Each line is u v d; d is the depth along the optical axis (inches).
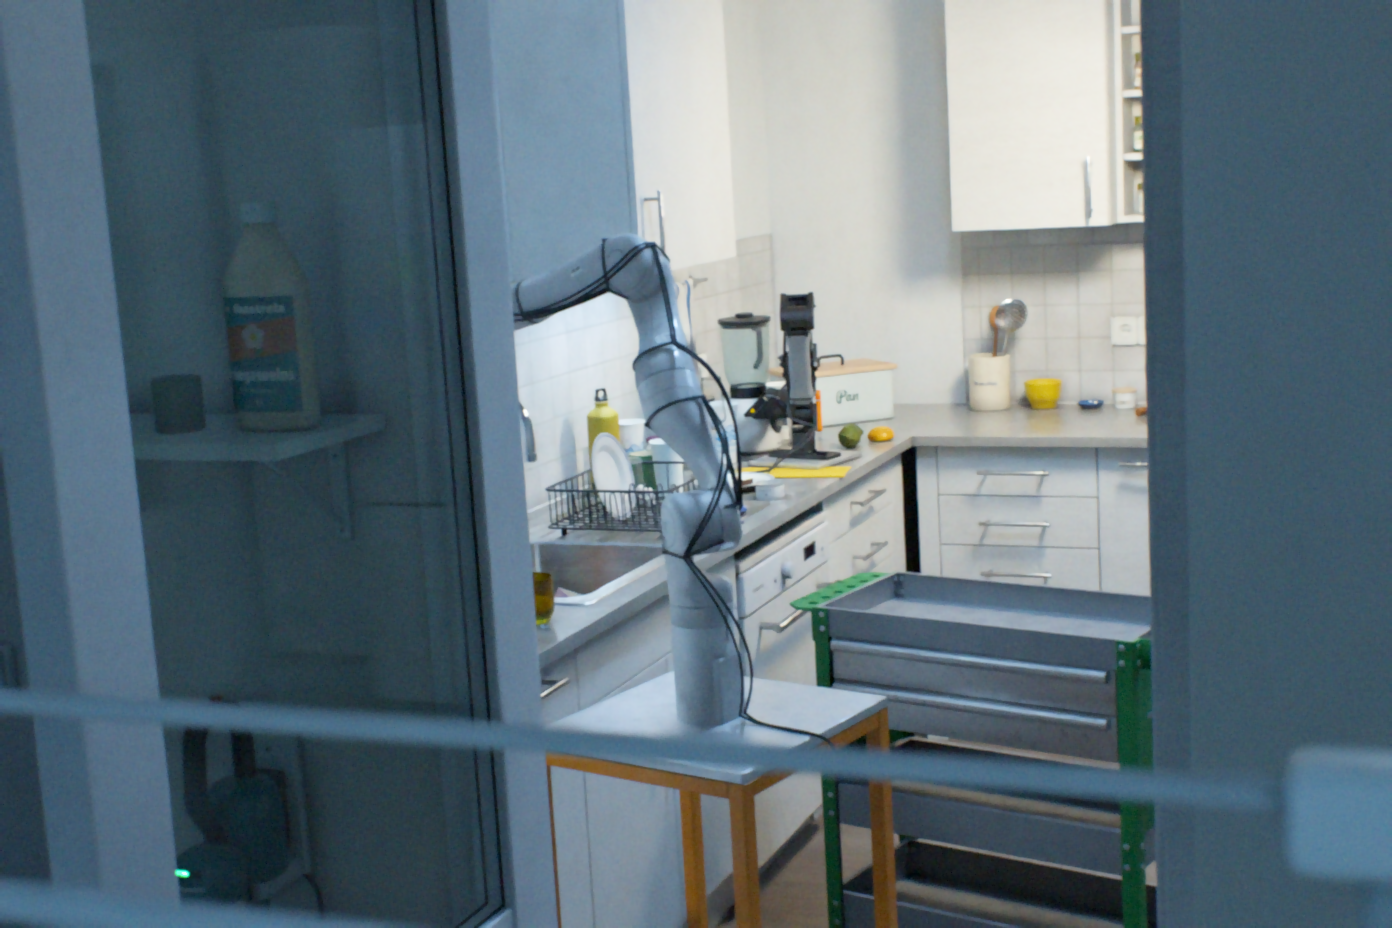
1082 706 142.05
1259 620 55.04
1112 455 202.11
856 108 229.88
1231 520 54.85
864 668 152.78
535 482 178.17
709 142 183.62
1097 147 206.85
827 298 235.47
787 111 233.29
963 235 227.15
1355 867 9.34
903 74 226.94
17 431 57.03
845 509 192.31
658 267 110.13
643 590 142.96
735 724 105.61
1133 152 215.23
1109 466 202.44
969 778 10.19
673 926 152.27
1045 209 210.16
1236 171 53.13
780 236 236.43
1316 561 54.13
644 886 146.91
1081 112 206.86
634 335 198.59
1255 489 54.44
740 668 103.12
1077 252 222.29
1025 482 206.27
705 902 119.66
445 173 78.97
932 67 225.46
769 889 175.26
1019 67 208.59
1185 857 75.52
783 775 100.62
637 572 148.66
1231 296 53.77
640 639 145.76
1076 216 208.99
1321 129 52.10
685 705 106.17
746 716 106.96
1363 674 54.18
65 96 57.15
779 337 238.80
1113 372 223.10
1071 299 223.51
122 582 59.69
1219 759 56.19
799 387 193.41
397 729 11.58
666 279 111.94
